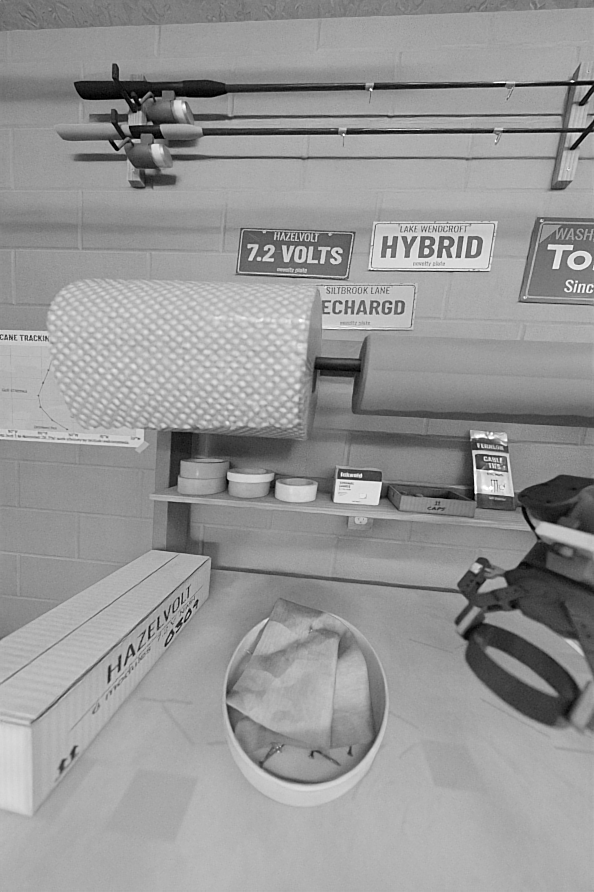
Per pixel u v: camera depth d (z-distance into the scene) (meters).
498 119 0.538
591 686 0.161
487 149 0.543
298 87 0.514
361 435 0.624
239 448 0.649
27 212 0.624
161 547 0.559
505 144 0.540
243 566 0.682
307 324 0.242
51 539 0.713
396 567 0.652
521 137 0.537
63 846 0.210
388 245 0.573
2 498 0.711
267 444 0.643
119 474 0.679
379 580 0.659
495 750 0.296
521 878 0.208
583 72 0.502
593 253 0.546
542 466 0.602
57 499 0.699
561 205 0.545
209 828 0.224
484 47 0.527
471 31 0.524
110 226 0.614
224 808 0.237
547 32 0.515
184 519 0.625
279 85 0.514
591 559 0.198
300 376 0.254
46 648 0.286
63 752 0.247
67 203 0.615
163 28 0.563
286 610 0.439
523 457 0.603
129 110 0.567
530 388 0.294
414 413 0.360
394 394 0.311
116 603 0.365
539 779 0.273
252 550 0.675
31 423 0.679
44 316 0.649
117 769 0.259
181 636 0.431
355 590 0.597
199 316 0.246
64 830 0.218
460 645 0.451
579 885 0.207
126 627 0.323
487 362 0.294
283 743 0.271
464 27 0.524
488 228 0.555
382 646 0.437
